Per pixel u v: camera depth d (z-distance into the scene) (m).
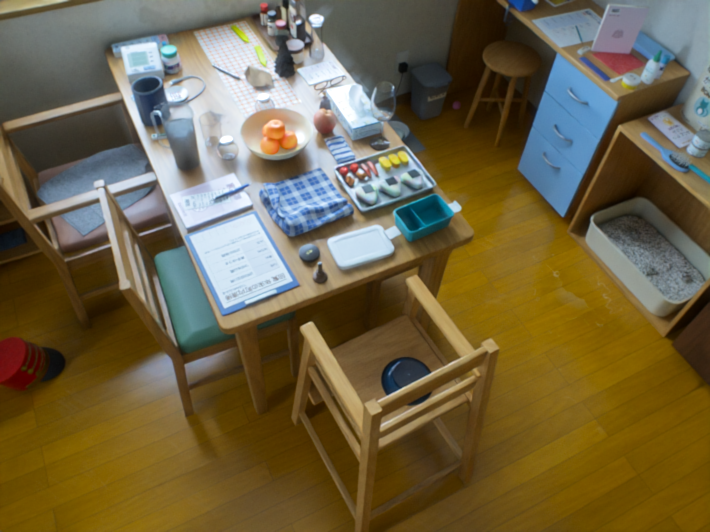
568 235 2.739
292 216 1.750
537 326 2.431
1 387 2.178
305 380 1.798
